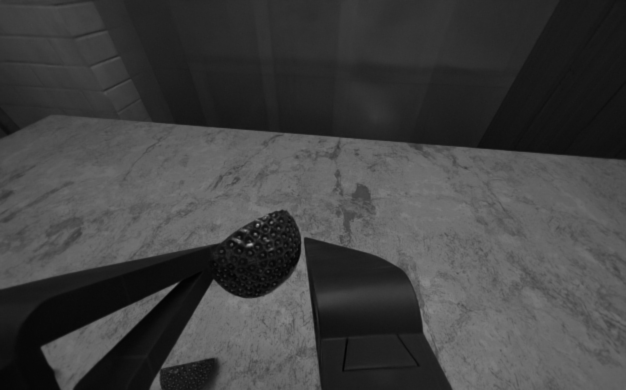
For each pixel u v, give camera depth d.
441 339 0.255
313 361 0.239
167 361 0.237
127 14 0.838
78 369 0.231
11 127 0.809
